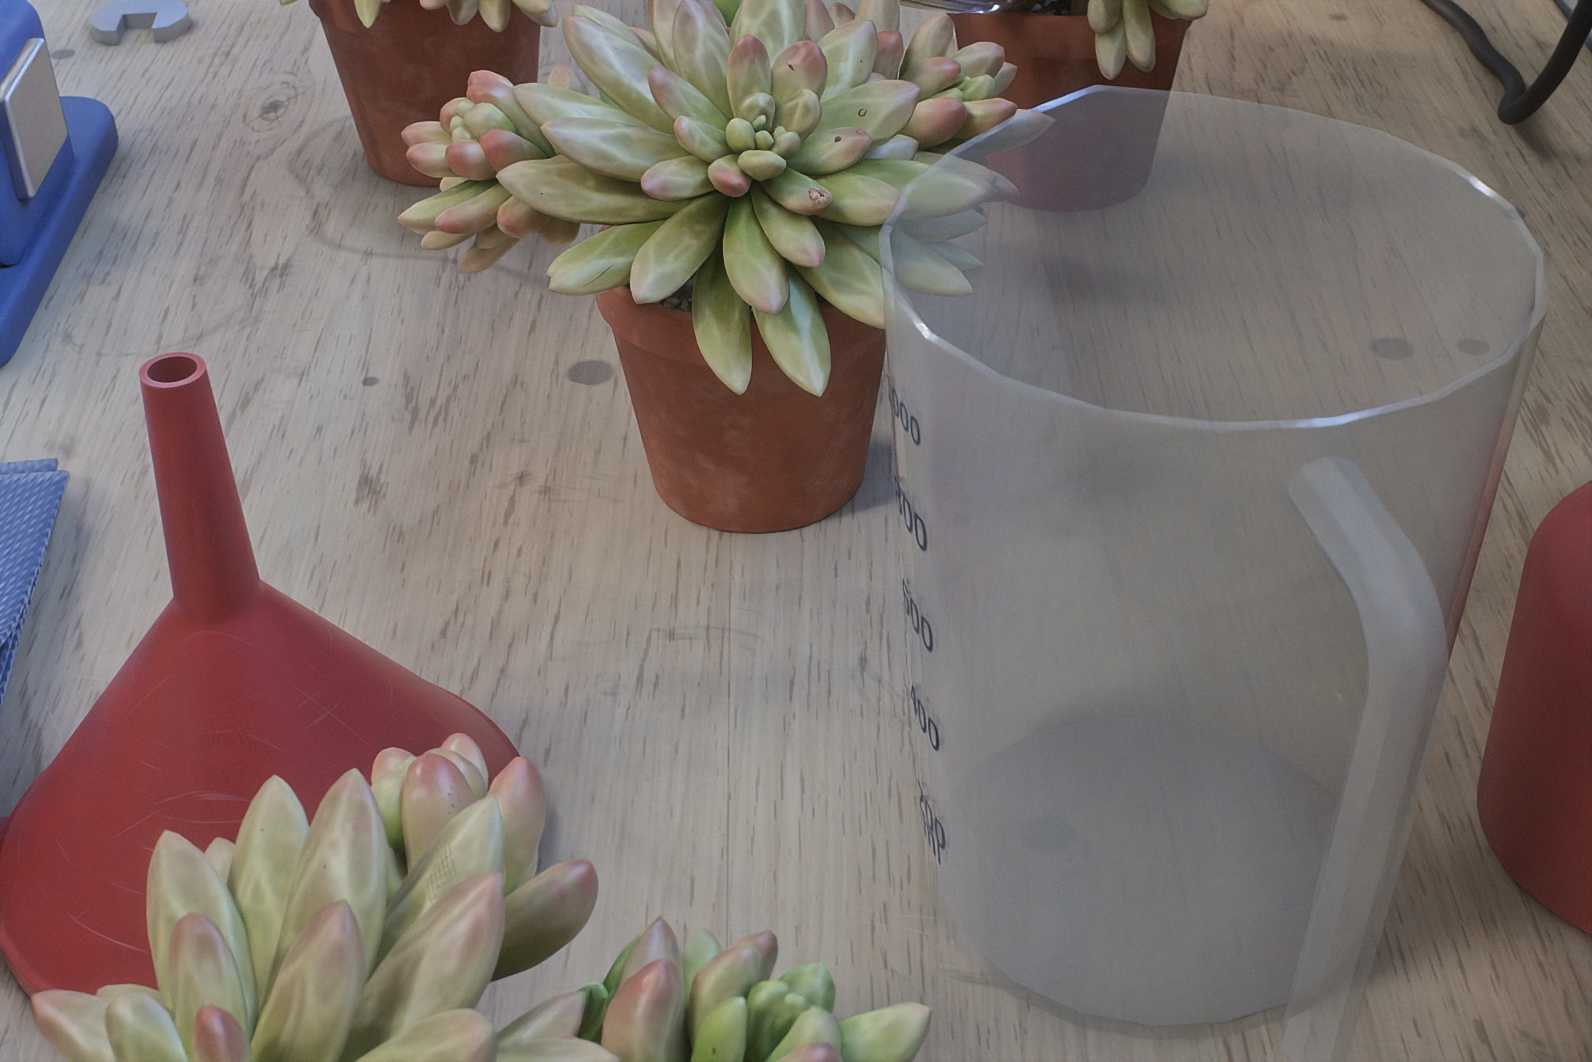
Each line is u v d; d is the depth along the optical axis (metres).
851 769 0.499
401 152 0.723
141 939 0.432
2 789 0.501
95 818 0.438
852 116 0.515
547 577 0.559
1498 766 0.461
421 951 0.286
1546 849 0.449
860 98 0.516
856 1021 0.295
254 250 0.700
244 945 0.306
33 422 0.623
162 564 0.568
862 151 0.502
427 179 0.728
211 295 0.678
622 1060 0.290
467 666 0.532
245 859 0.313
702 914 0.464
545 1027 0.294
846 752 0.504
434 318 0.663
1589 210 0.697
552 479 0.594
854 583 0.554
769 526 0.569
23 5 0.690
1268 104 0.764
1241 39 0.807
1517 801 0.453
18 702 0.526
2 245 0.661
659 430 0.559
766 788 0.495
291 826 0.314
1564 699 0.430
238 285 0.682
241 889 0.311
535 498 0.587
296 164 0.747
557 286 0.499
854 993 0.446
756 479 0.557
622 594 0.553
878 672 0.526
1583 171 0.718
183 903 0.308
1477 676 0.519
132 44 0.830
